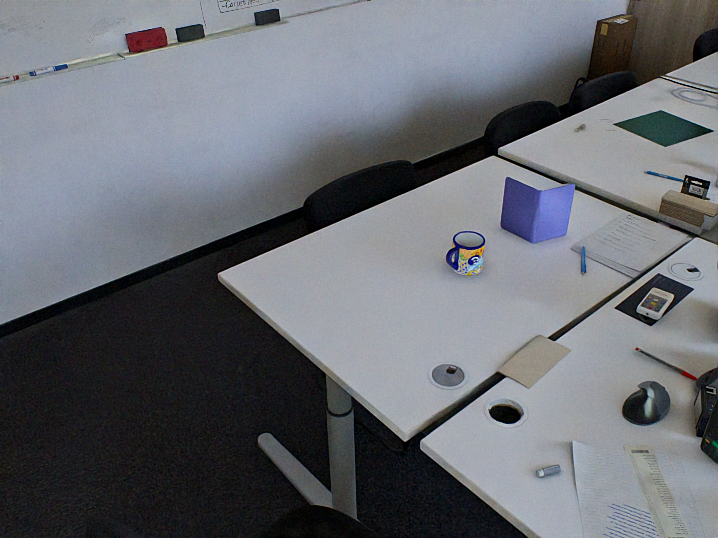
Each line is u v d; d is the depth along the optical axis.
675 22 4.562
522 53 4.255
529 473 1.358
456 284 1.905
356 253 2.045
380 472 2.262
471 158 4.232
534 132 2.701
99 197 2.883
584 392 1.540
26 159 2.626
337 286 1.907
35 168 2.662
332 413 1.755
